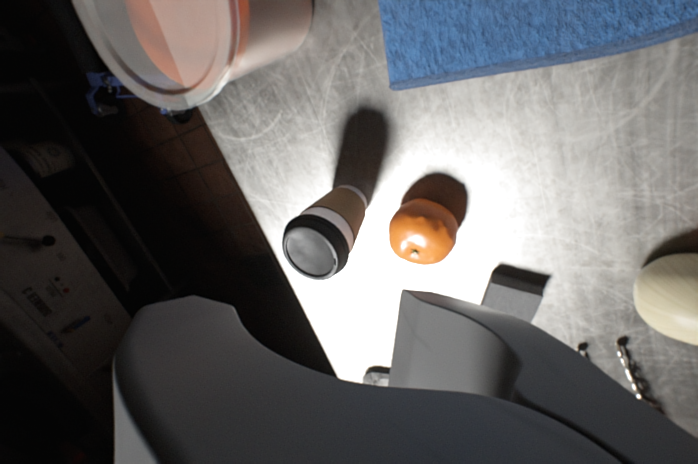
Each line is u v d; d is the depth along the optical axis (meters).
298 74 0.359
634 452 0.053
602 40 0.250
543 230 0.348
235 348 0.069
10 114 1.693
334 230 0.312
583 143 0.300
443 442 0.050
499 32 0.265
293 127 0.389
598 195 0.315
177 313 0.093
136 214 2.026
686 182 0.289
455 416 0.056
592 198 0.318
